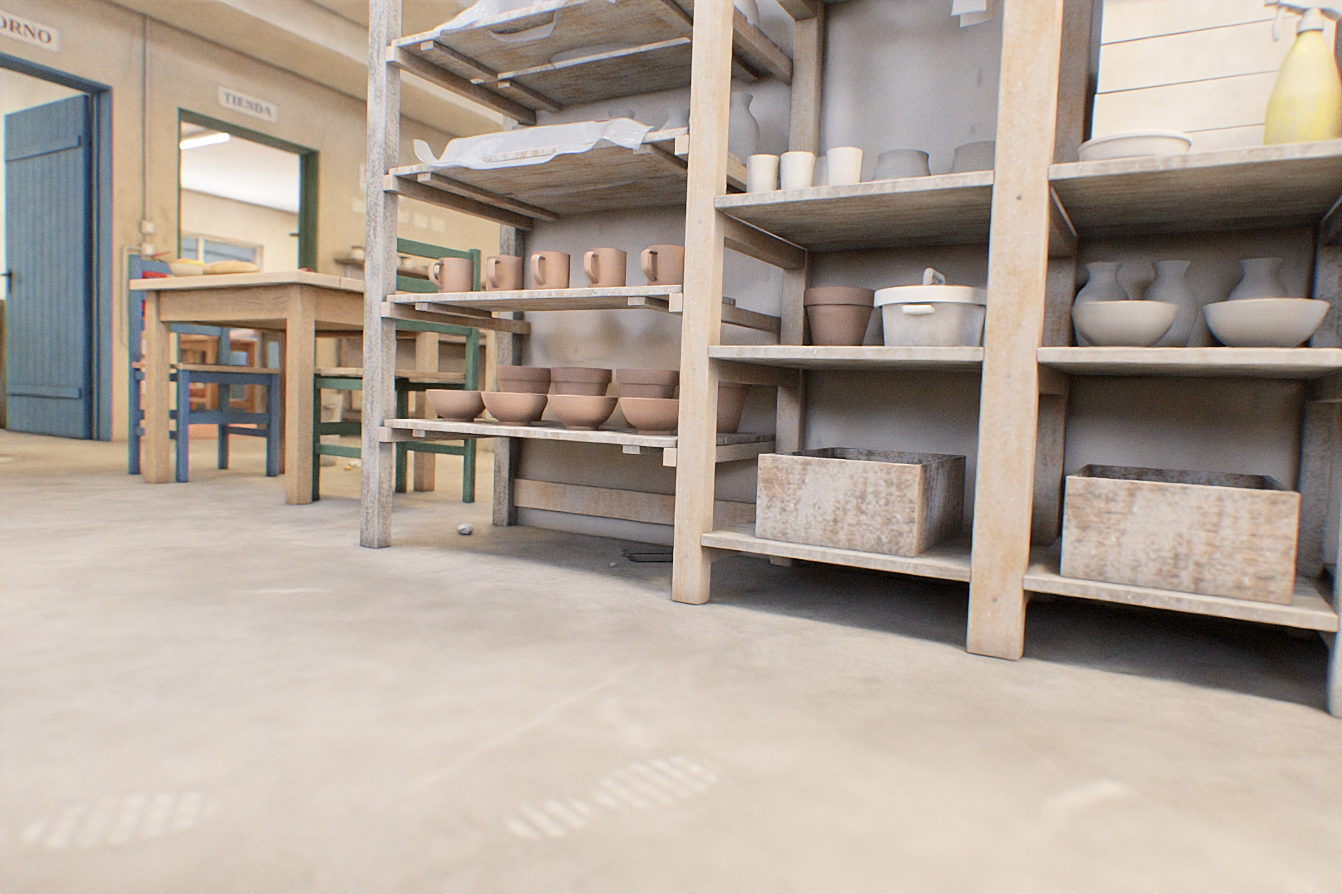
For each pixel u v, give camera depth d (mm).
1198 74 1380
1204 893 729
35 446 4563
